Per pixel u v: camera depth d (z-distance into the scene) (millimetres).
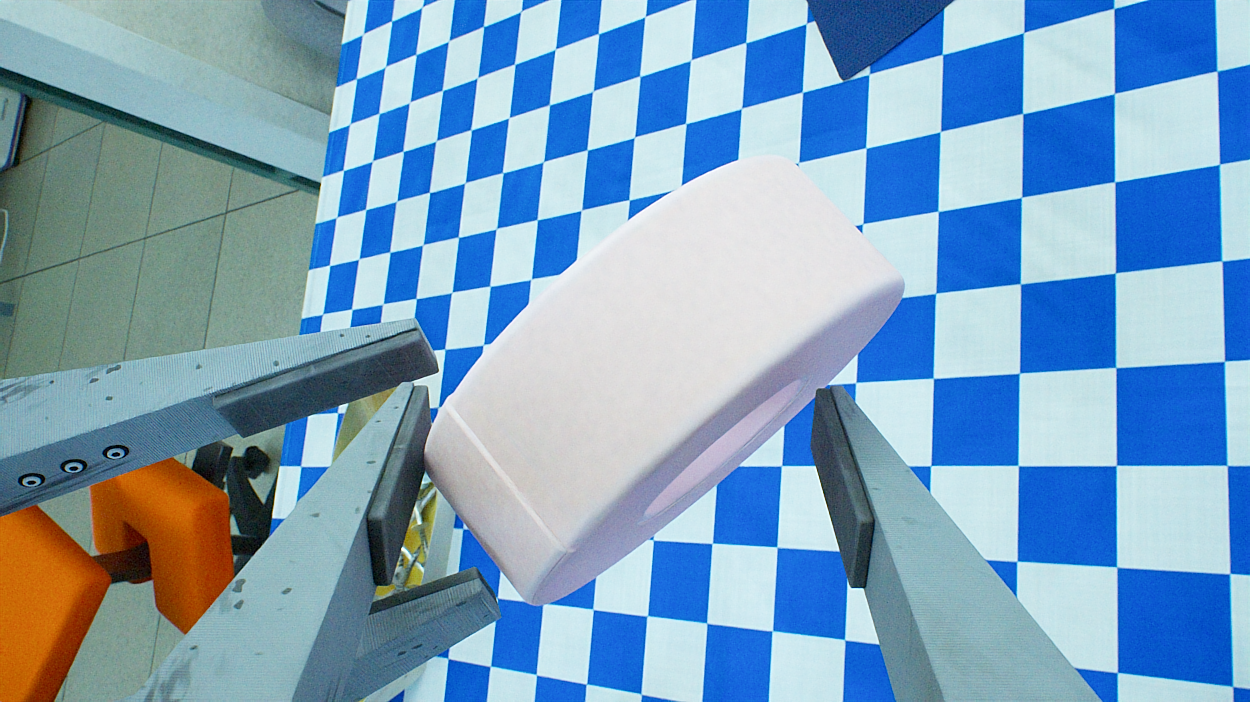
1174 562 392
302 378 160
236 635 105
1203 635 381
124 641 2545
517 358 127
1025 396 441
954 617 109
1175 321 409
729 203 131
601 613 569
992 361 454
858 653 467
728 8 597
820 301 127
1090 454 420
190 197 2800
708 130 588
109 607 2633
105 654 2596
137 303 2886
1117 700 395
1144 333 415
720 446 169
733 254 127
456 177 735
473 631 146
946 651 104
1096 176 440
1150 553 398
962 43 494
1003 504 438
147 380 162
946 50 499
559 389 125
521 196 684
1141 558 400
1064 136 453
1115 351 421
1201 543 388
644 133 621
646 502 139
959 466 454
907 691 111
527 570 135
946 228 481
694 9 615
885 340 490
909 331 482
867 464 135
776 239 130
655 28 633
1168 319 411
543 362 126
